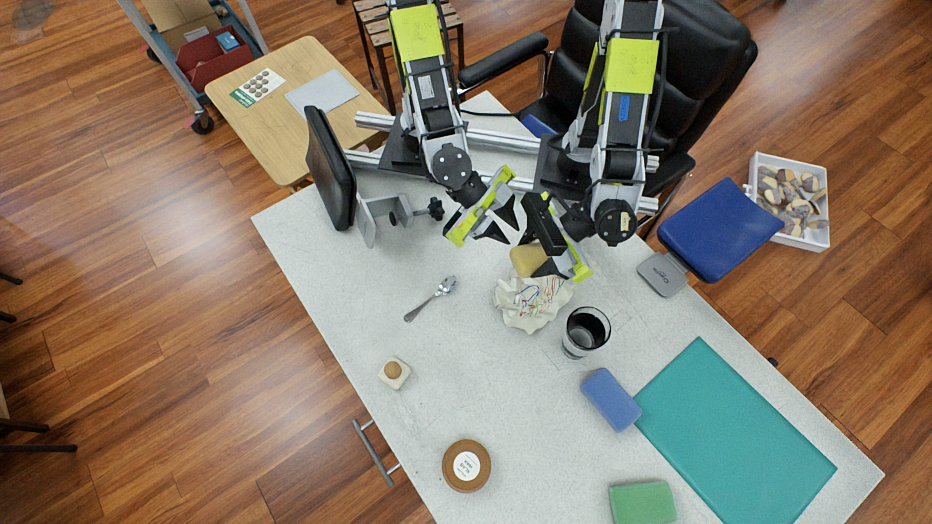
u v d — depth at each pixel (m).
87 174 2.010
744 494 0.793
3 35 2.417
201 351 1.654
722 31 1.006
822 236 1.851
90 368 1.625
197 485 1.458
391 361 0.851
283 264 0.992
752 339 1.682
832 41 2.419
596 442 0.832
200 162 2.042
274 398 1.581
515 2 2.556
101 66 2.315
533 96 2.231
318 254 1.004
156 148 2.077
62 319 1.707
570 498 0.791
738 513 0.780
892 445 1.519
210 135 2.112
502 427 0.843
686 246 0.971
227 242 1.858
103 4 2.535
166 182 1.992
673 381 0.880
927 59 2.359
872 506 1.438
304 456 1.498
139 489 1.452
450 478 0.774
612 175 0.704
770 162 2.022
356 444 1.515
